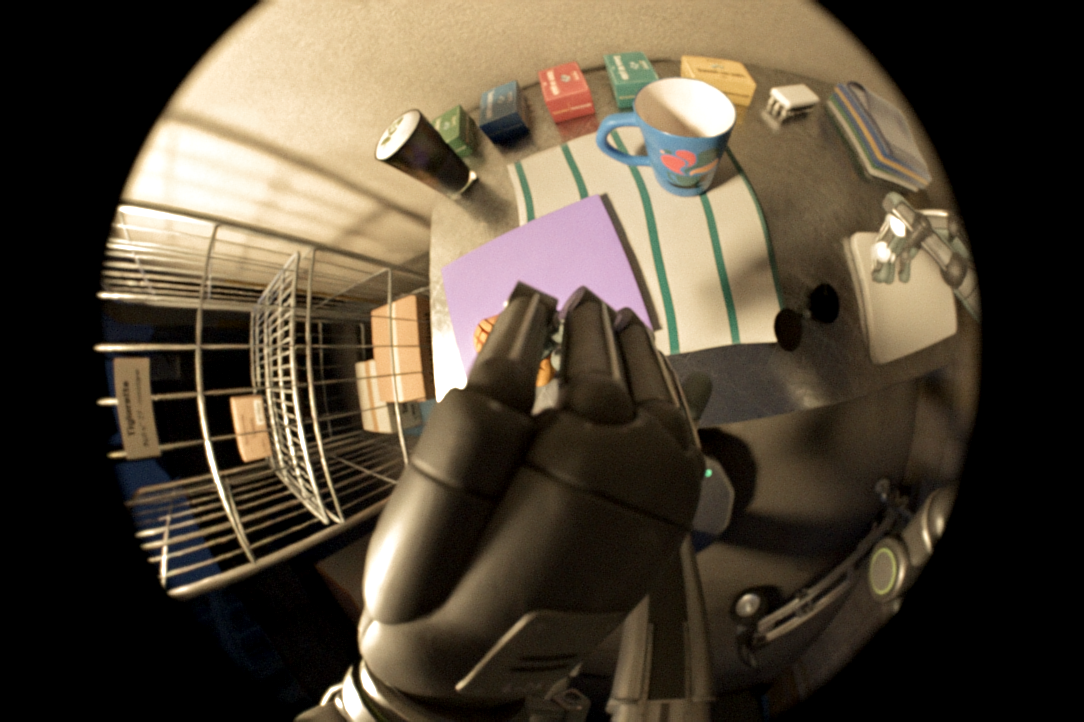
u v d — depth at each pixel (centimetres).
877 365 13.3
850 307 15.4
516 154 30.1
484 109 27.0
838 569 36.3
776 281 19.5
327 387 196.4
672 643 28.0
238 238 40.2
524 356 6.0
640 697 15.7
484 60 22.9
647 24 15.0
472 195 32.4
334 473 202.8
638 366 8.5
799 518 69.8
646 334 10.3
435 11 12.1
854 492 54.8
